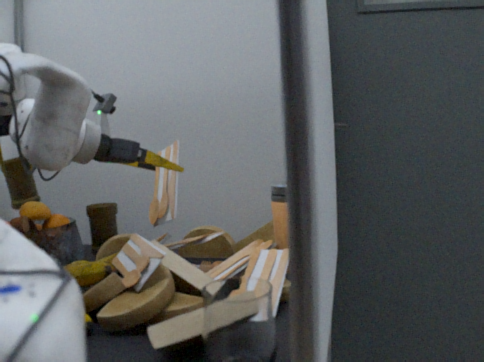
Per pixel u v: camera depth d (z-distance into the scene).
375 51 0.990
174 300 0.600
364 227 1.040
